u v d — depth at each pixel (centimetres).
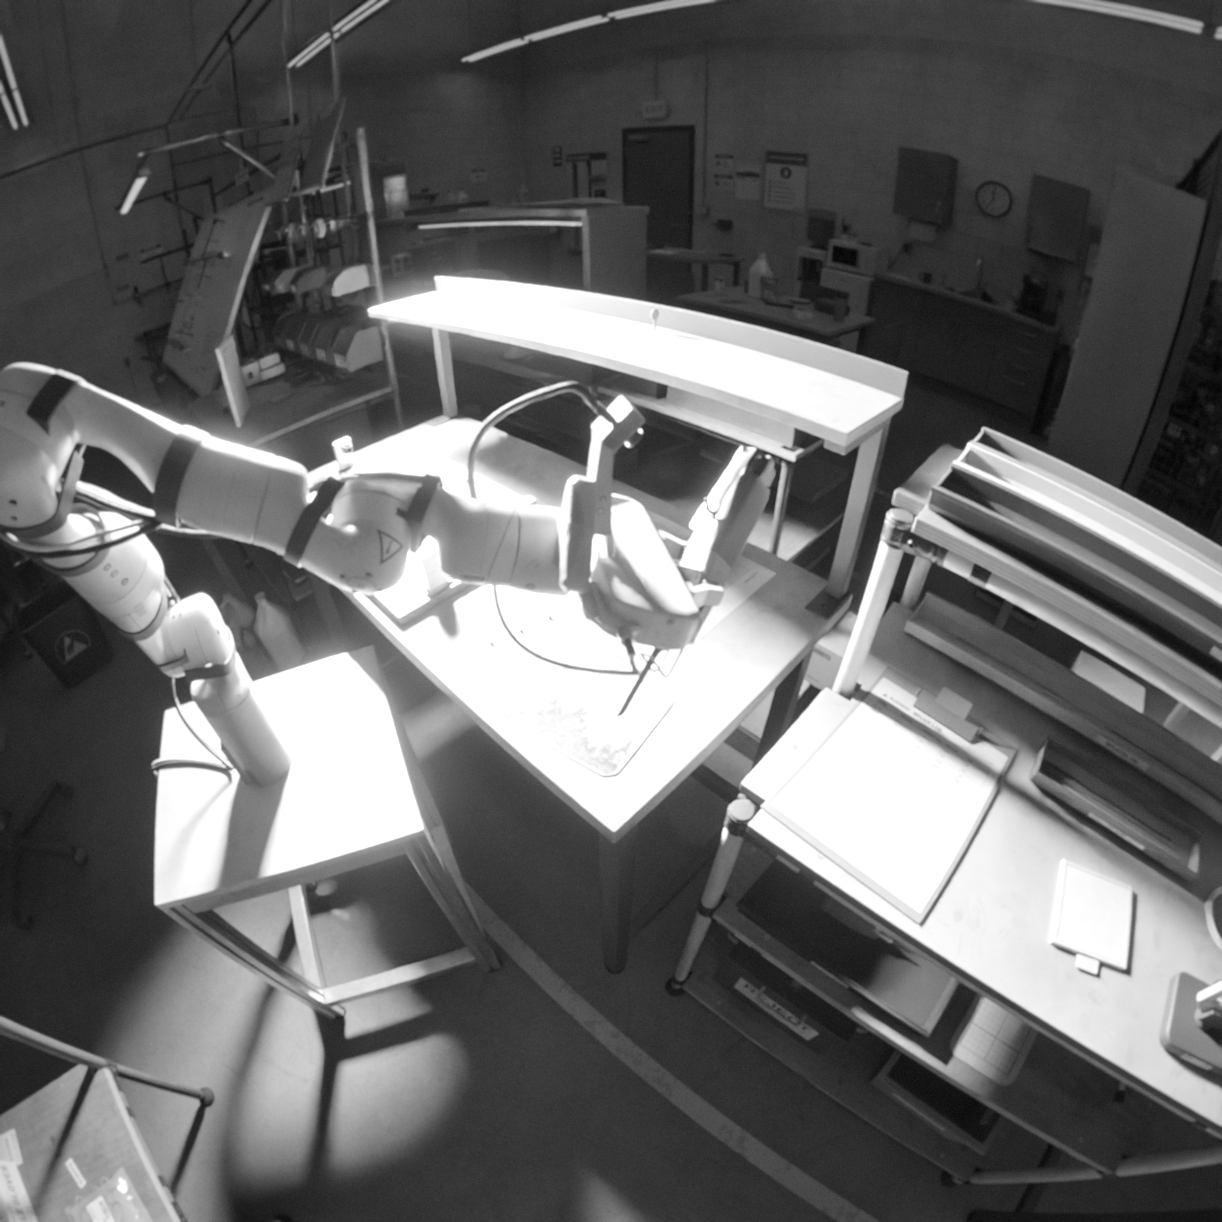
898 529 59.7
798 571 102.7
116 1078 64.7
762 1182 84.8
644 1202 83.3
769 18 363.4
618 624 44.6
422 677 200.9
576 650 88.5
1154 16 127.5
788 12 348.5
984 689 76.2
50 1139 49.0
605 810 68.3
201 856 71.8
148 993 108.4
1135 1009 38.2
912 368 434.5
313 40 320.5
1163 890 47.8
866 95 356.8
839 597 95.8
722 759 174.1
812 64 367.2
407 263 248.8
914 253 420.1
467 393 234.6
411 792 83.1
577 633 91.2
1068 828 57.4
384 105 490.6
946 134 333.9
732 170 491.5
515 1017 117.3
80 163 304.9
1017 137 294.2
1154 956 42.0
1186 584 42.8
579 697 81.6
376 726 92.3
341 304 303.7
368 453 143.8
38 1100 53.8
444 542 46.2
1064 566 47.5
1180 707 136.8
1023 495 55.0
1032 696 71.0
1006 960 46.7
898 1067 91.4
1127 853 53.0
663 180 550.5
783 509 152.1
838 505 189.5
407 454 137.5
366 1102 98.1
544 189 666.9
